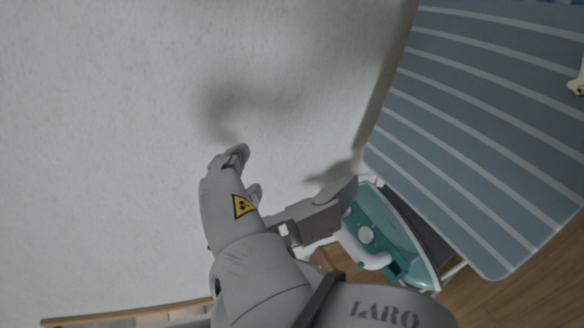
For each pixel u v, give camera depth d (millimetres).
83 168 267
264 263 86
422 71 332
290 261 90
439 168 319
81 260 352
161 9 212
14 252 257
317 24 314
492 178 239
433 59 309
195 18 238
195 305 645
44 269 313
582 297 392
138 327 614
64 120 219
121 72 231
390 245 348
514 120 207
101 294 441
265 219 145
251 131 381
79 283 383
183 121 314
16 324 344
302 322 59
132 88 249
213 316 74
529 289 571
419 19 318
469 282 830
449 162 302
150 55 238
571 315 409
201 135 341
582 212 437
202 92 302
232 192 138
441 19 281
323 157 505
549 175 170
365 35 362
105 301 465
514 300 617
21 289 302
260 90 343
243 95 335
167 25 227
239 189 143
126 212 350
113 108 250
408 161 376
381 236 367
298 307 66
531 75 180
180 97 291
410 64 352
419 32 323
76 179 269
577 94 134
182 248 475
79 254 342
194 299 657
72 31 172
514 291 626
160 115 291
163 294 561
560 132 157
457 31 262
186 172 367
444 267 796
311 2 288
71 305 411
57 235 295
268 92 352
